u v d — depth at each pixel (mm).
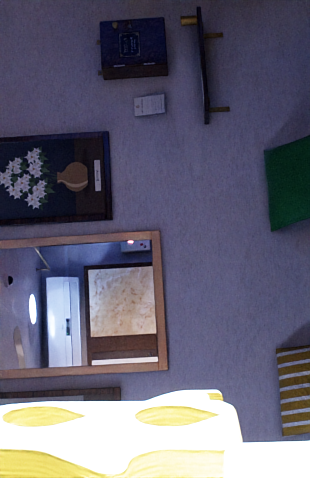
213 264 4184
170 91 4397
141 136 4347
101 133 4337
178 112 4369
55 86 4429
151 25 4330
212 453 63
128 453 62
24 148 4331
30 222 4236
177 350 4096
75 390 4047
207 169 4294
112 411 71
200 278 4171
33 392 4046
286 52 4422
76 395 4044
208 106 4188
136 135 4349
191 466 63
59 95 4417
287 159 4107
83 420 69
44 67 4456
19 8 4542
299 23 4457
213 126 4344
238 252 4192
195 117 4359
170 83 4407
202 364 4077
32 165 4309
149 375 4075
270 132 4325
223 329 4110
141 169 4308
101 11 4517
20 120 4394
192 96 4386
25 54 4478
